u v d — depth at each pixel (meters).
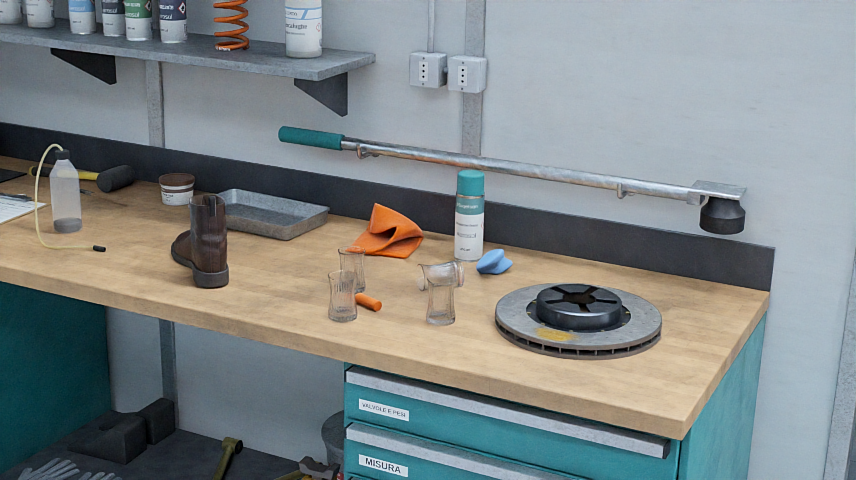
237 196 3.163
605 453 2.205
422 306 2.532
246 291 2.592
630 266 2.781
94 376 3.561
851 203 2.548
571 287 2.486
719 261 2.683
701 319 2.497
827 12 2.463
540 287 2.566
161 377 3.575
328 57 2.870
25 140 3.513
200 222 2.561
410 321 2.455
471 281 2.676
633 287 2.662
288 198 3.155
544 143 2.821
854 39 2.455
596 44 2.698
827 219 2.580
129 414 3.559
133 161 3.354
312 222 2.975
